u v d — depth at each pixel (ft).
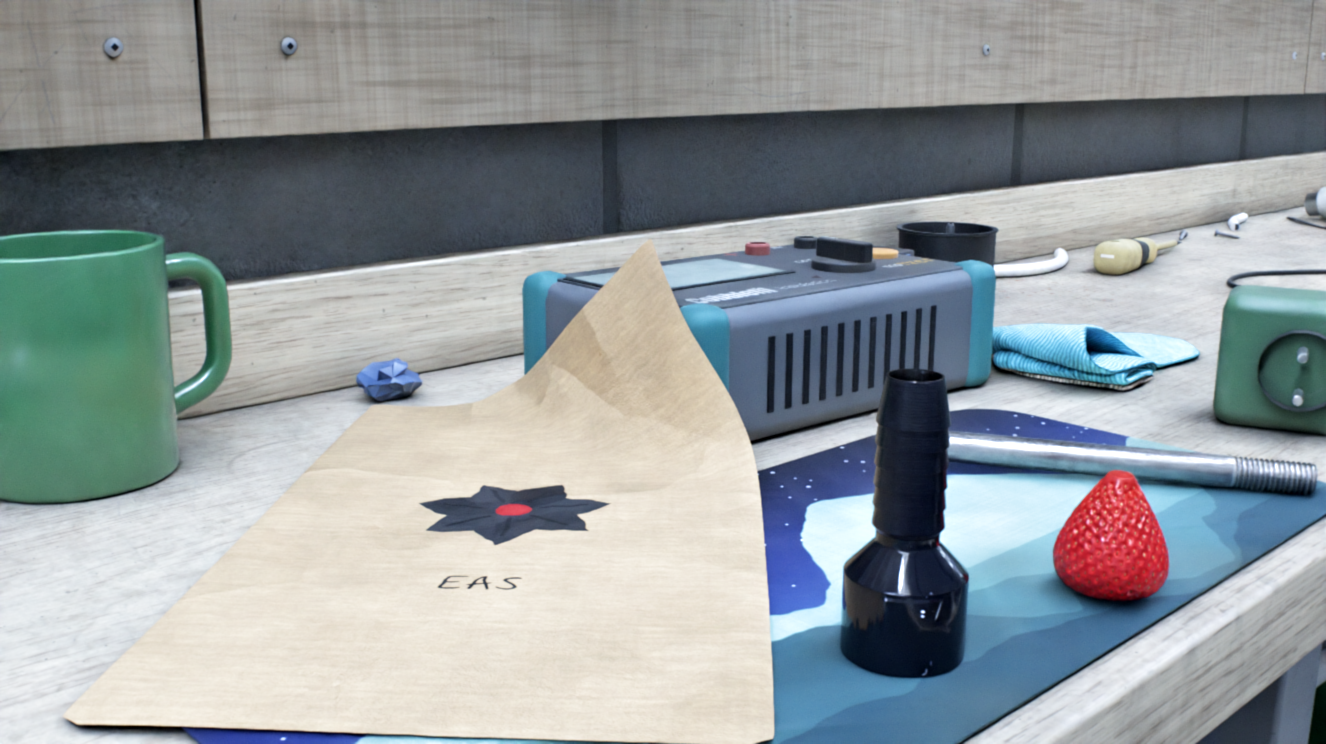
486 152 2.371
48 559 1.441
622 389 1.840
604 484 1.679
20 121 1.691
